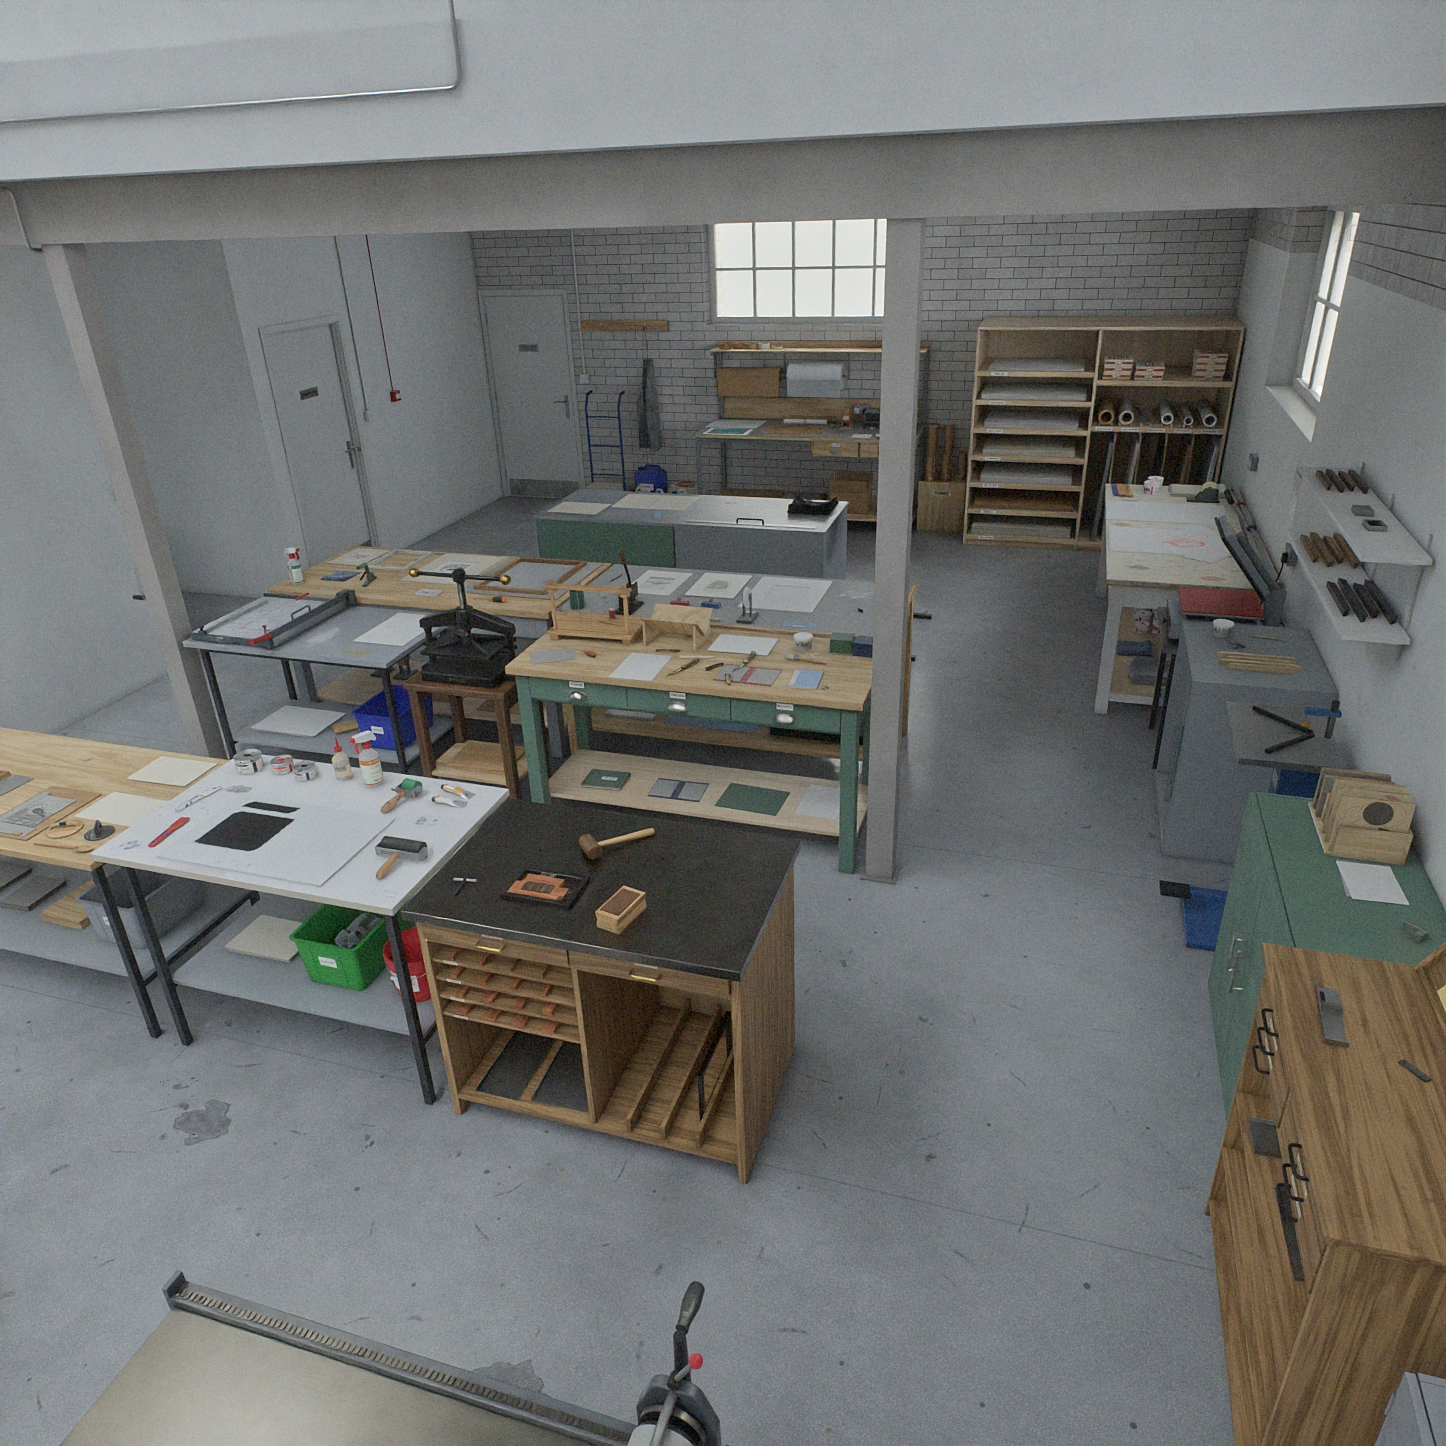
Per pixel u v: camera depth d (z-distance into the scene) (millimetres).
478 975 3405
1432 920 3005
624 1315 2994
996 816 5296
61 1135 3653
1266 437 6680
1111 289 8817
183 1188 3437
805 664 4839
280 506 8212
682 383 10288
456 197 4032
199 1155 3555
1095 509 9129
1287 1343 2338
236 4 4174
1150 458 9286
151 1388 1989
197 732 5794
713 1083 3633
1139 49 3003
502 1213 3310
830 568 7169
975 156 3450
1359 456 4489
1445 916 3019
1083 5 2998
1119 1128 3526
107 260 7714
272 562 8480
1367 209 4819
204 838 3644
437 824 3694
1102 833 5125
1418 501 3677
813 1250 3158
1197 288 8626
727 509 7413
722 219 3774
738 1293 3042
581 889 3296
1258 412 7072
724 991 3018
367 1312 3028
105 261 7723
